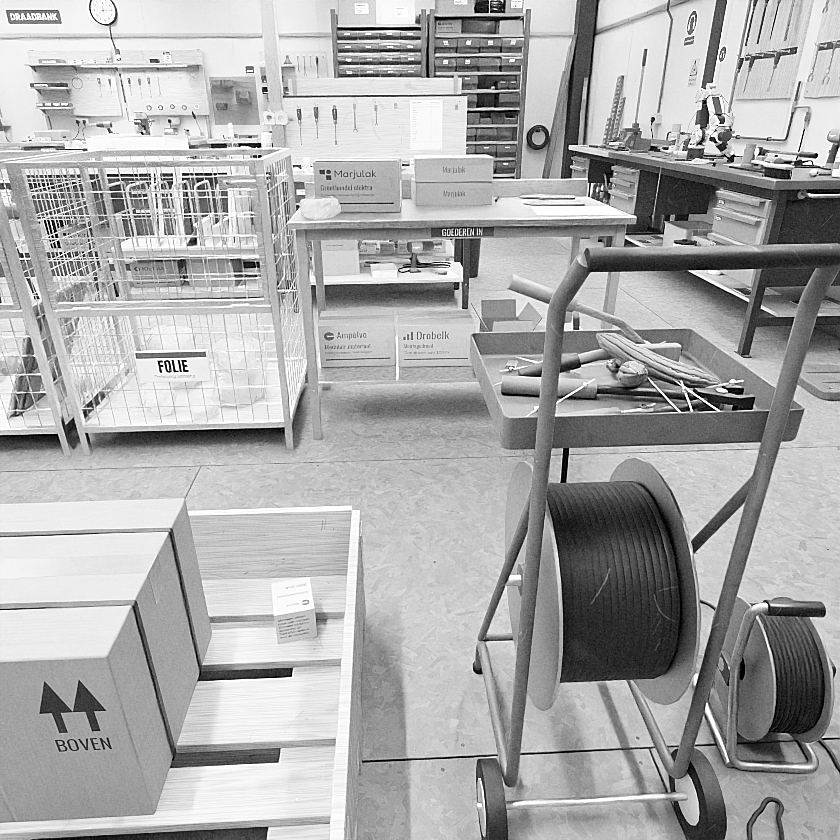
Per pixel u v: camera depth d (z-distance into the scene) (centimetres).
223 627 157.3
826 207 305.3
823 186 293.3
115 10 714.5
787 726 118.4
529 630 92.9
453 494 215.0
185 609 121.1
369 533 195.5
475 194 244.5
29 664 87.3
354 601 120.1
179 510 119.4
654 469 106.4
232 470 230.6
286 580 154.7
